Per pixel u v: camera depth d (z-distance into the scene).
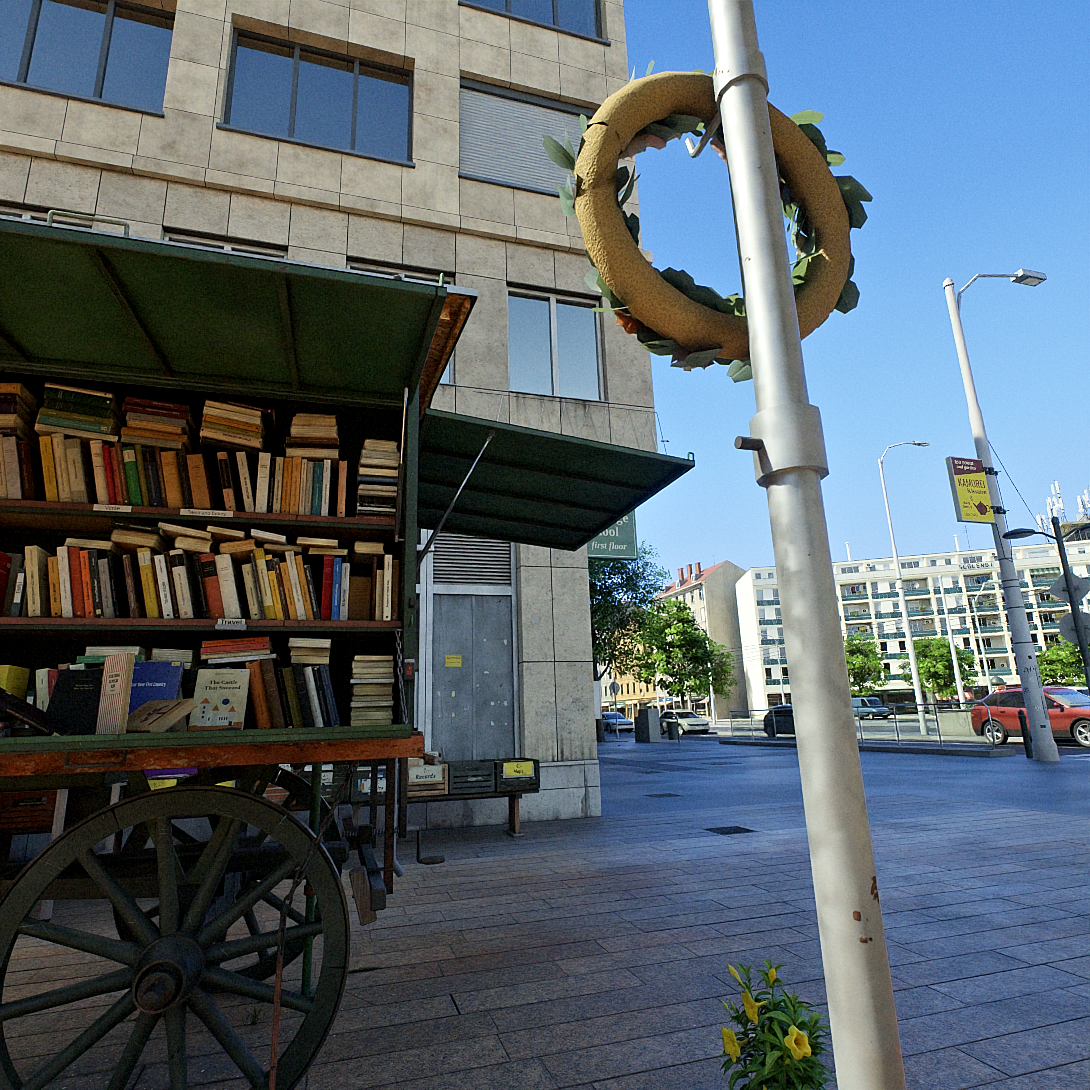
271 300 1.687
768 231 0.553
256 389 2.202
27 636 2.138
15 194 7.539
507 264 9.216
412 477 2.315
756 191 0.564
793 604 0.484
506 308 9.036
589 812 7.686
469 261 9.050
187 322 1.801
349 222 8.670
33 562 1.974
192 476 2.155
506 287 9.258
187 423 2.236
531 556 8.264
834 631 0.474
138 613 2.038
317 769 3.081
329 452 2.314
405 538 2.256
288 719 2.077
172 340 1.906
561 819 7.576
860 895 0.430
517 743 7.849
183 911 1.991
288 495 2.232
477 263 9.079
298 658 2.125
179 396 2.482
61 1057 1.742
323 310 1.737
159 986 1.679
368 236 8.700
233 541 2.152
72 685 1.874
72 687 1.871
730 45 0.606
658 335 0.621
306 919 2.930
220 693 1.961
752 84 0.591
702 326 0.589
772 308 0.536
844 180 0.676
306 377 2.168
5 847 5.542
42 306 1.716
